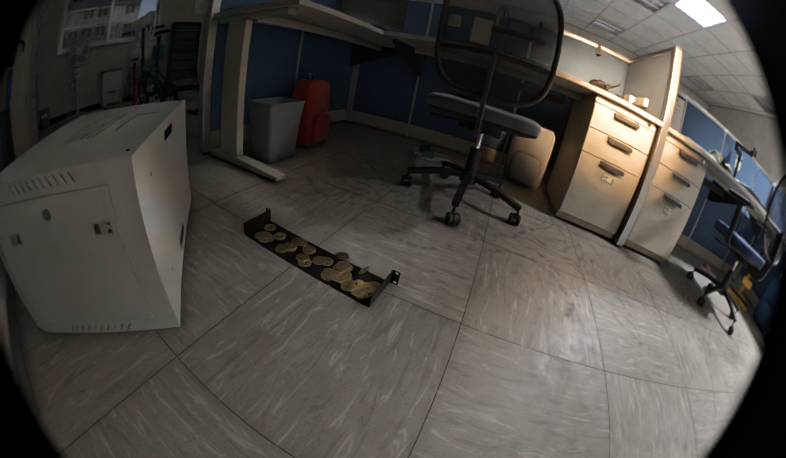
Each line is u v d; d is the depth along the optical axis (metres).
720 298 0.814
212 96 1.186
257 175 1.168
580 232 1.267
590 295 0.790
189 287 0.554
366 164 1.525
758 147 1.182
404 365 0.510
